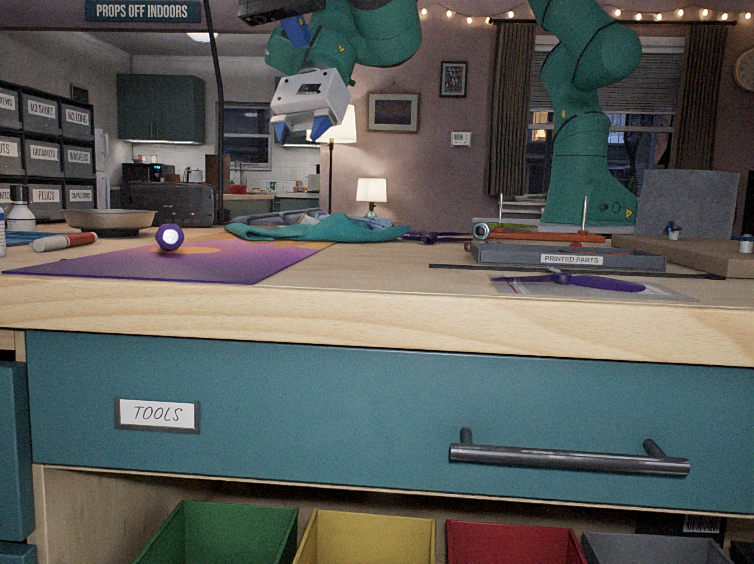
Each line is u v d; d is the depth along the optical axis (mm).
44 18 4616
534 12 1187
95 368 439
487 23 4354
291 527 654
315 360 424
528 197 4597
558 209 1227
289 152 6892
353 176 4599
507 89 4313
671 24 4253
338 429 430
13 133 893
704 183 913
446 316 394
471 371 416
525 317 390
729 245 717
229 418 436
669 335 384
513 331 392
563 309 387
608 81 1151
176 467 445
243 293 404
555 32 1167
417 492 454
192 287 406
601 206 1203
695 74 4205
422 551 687
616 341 387
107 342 435
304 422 432
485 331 394
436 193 4566
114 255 544
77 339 437
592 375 409
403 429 426
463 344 396
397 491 455
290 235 769
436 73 4436
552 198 1245
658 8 4245
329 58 854
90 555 551
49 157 959
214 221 993
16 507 462
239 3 804
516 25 4255
